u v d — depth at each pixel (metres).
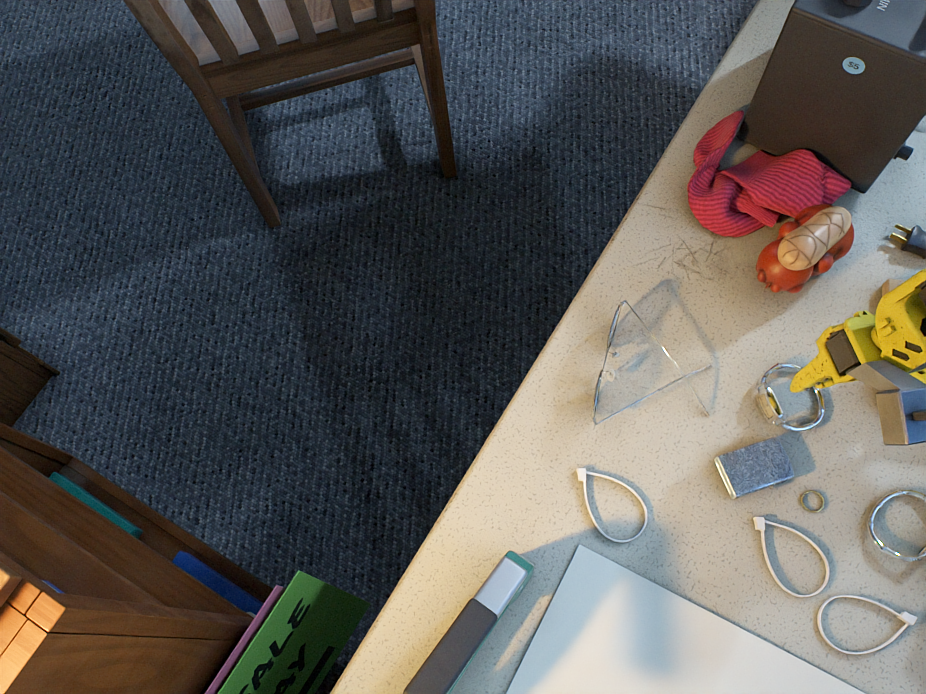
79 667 0.609
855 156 0.826
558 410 0.820
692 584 0.756
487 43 1.885
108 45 1.957
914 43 0.696
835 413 0.800
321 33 1.340
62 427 1.638
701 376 0.822
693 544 0.768
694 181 0.873
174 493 1.578
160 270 1.743
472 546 0.781
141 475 1.594
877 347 0.686
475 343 1.640
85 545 1.172
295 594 0.930
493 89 1.842
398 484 1.555
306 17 1.266
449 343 1.644
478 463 0.807
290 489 1.565
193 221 1.778
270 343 1.670
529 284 1.676
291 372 1.645
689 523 0.775
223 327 1.689
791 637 0.735
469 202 1.749
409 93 1.853
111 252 1.766
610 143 1.775
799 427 0.787
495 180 1.763
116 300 1.726
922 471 0.776
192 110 1.877
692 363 0.827
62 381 1.672
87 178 1.834
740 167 0.884
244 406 1.628
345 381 1.631
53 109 1.904
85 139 1.869
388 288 1.694
